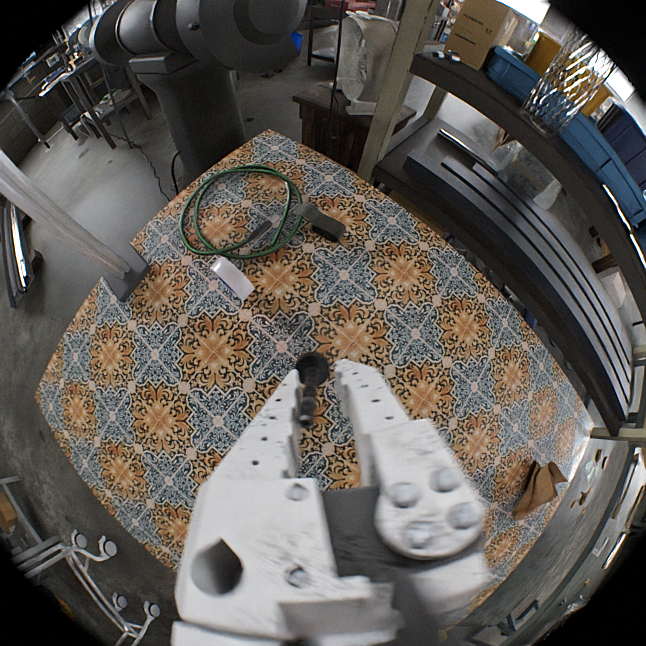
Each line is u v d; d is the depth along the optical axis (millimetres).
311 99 717
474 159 642
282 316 270
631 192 184
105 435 218
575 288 517
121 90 996
